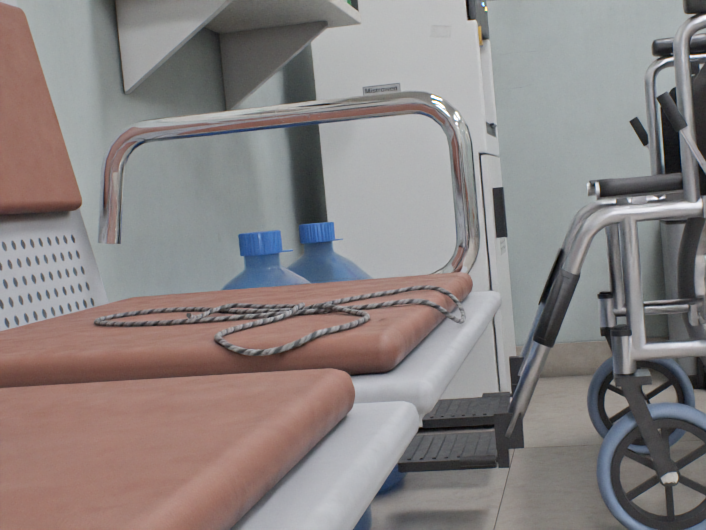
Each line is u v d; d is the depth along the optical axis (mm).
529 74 2751
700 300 1890
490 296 1027
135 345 675
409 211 2244
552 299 1454
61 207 1079
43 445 387
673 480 1427
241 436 372
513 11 2747
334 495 377
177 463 339
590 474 1833
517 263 2793
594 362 2767
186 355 641
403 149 2237
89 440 388
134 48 1498
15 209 992
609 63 2711
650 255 2727
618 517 1455
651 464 1455
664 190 1452
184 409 433
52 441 392
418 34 2213
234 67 1928
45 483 328
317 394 453
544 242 2776
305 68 2545
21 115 1047
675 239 2459
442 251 2237
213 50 1904
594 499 1687
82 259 1128
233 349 630
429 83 2216
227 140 1941
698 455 1444
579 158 2743
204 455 347
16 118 1036
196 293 1084
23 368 662
